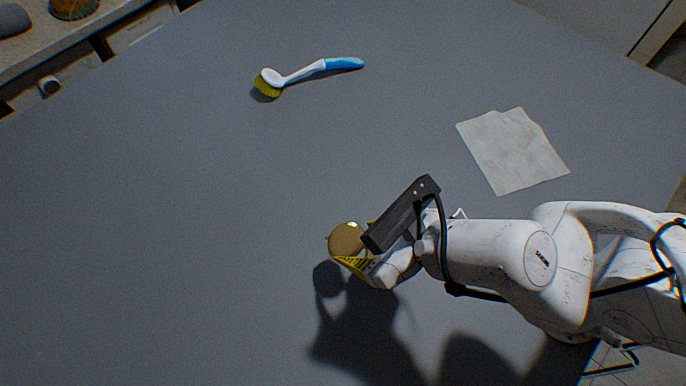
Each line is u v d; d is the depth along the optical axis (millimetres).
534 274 394
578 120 983
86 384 685
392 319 748
